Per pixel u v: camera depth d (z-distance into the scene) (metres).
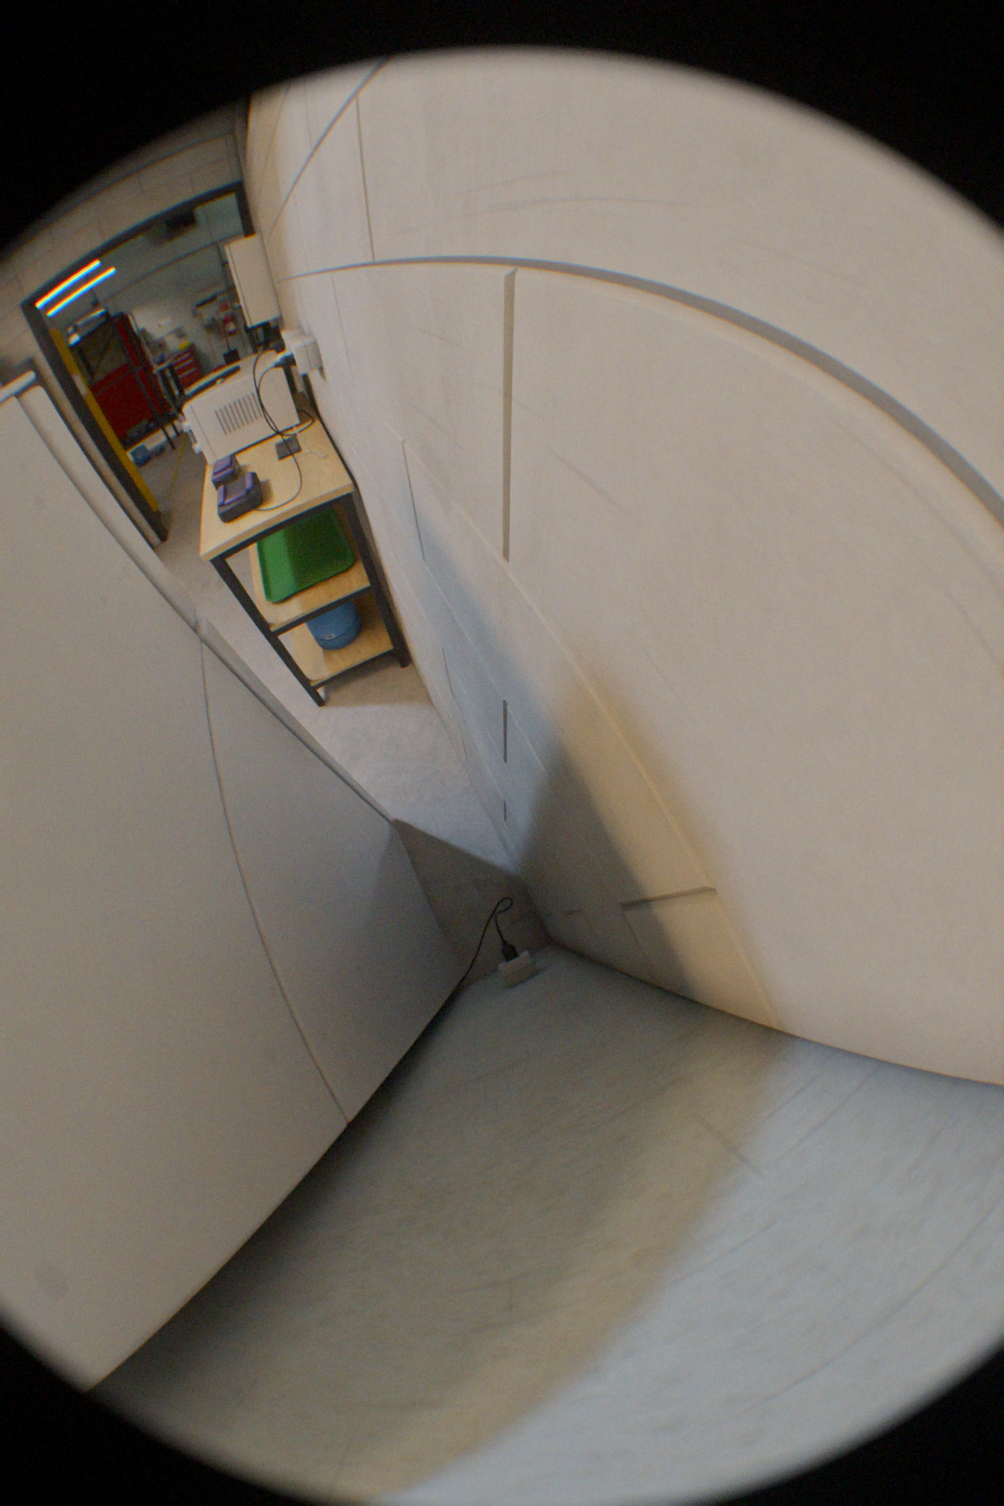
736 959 0.208
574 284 0.074
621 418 0.106
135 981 0.146
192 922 0.221
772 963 0.173
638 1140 0.164
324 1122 0.230
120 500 1.502
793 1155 0.096
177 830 0.247
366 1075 0.337
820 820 0.116
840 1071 0.124
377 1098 0.416
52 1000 0.089
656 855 0.261
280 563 1.184
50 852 0.121
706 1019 0.264
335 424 0.740
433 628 0.715
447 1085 0.384
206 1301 0.060
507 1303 0.076
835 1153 0.083
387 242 0.114
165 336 2.565
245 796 0.390
